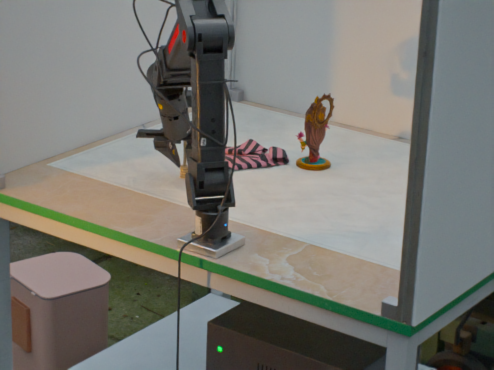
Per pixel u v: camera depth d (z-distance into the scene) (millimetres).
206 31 2420
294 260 2481
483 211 2361
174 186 2815
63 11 2886
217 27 2427
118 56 3066
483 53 2214
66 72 2937
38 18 2829
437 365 3405
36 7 2817
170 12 3182
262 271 2430
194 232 2520
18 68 2815
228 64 3368
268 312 2885
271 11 3286
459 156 2230
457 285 2343
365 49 3159
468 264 2361
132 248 2587
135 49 3109
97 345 3524
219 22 2434
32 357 3505
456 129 2197
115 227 2600
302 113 3311
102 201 2725
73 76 2959
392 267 2464
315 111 2876
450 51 2115
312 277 2413
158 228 2602
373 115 3193
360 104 3206
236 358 2813
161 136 2799
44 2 2833
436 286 2274
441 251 2258
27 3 2793
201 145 2465
